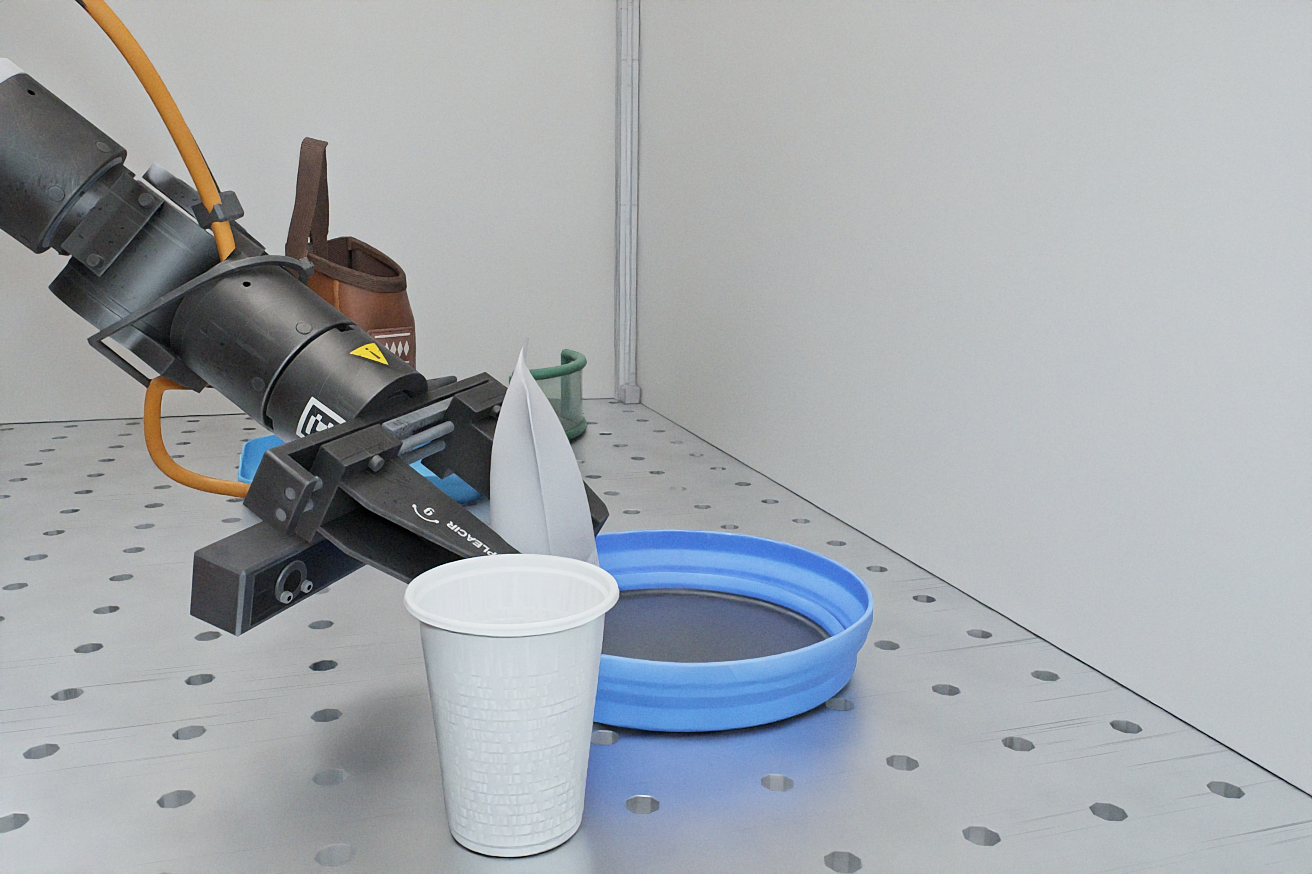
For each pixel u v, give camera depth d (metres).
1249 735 0.423
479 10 1.073
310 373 0.432
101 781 0.397
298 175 0.917
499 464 0.407
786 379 0.811
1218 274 0.426
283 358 0.433
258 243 0.477
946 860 0.356
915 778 0.407
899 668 0.504
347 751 0.421
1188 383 0.443
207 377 0.452
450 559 0.419
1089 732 0.445
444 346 1.128
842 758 0.421
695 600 0.578
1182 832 0.374
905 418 0.653
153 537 0.683
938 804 0.389
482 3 1.073
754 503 0.780
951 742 0.435
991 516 0.576
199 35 1.002
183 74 1.005
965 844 0.365
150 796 0.388
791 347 0.800
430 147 1.084
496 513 0.411
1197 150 0.433
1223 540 0.430
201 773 0.403
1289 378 0.398
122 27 0.403
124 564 0.632
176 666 0.495
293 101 1.038
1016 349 0.548
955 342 0.599
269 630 0.538
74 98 0.981
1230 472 0.425
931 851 0.361
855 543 0.690
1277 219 0.399
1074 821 0.380
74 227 0.446
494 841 0.352
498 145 1.104
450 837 0.365
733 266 0.899
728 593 0.585
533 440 0.391
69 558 0.641
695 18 0.954
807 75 0.754
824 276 0.744
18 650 0.511
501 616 0.390
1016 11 0.535
